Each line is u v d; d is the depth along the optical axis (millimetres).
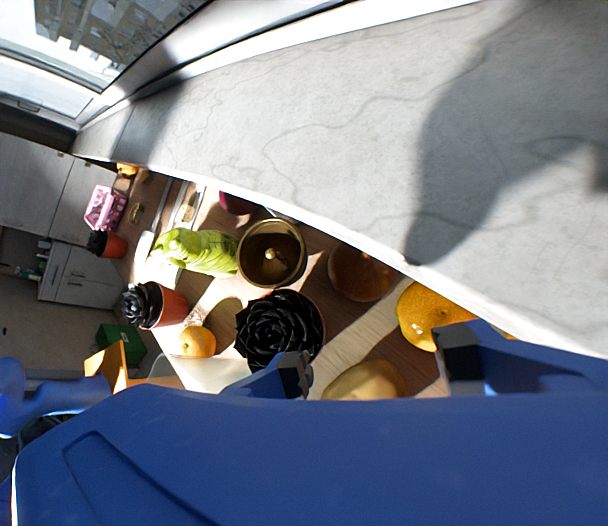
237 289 309
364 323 151
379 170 73
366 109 75
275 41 123
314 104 107
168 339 419
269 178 142
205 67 219
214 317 336
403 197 63
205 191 408
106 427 68
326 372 173
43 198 1426
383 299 138
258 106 154
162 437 51
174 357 393
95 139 756
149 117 362
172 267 445
